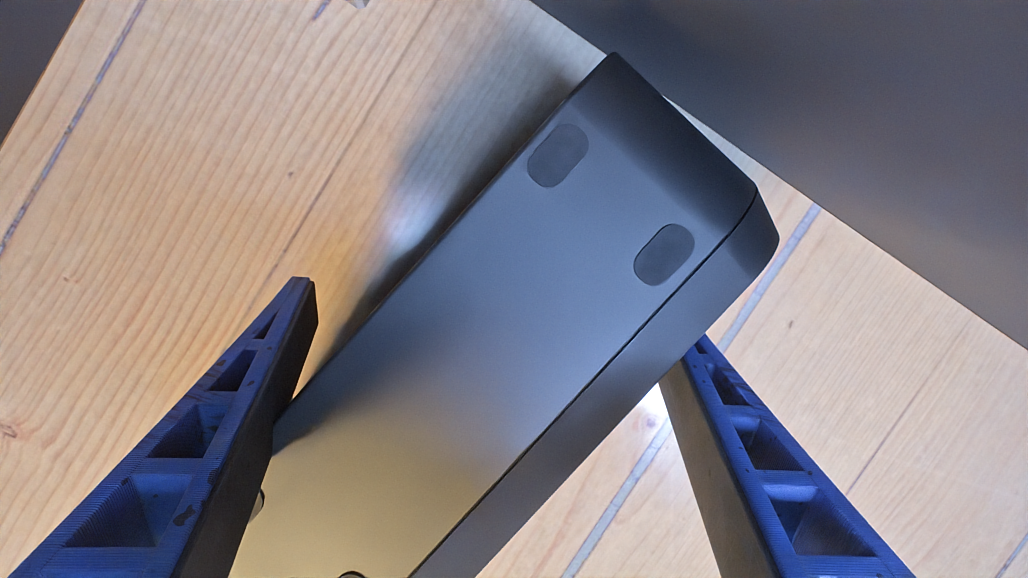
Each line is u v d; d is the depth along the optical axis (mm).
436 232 189
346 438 118
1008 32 86
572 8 168
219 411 108
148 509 97
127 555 82
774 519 94
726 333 202
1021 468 219
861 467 214
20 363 184
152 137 178
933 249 176
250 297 187
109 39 174
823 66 121
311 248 187
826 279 203
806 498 101
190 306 186
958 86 103
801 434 210
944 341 210
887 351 208
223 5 175
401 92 183
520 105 186
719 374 125
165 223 182
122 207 180
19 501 190
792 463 105
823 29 110
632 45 167
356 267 189
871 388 210
